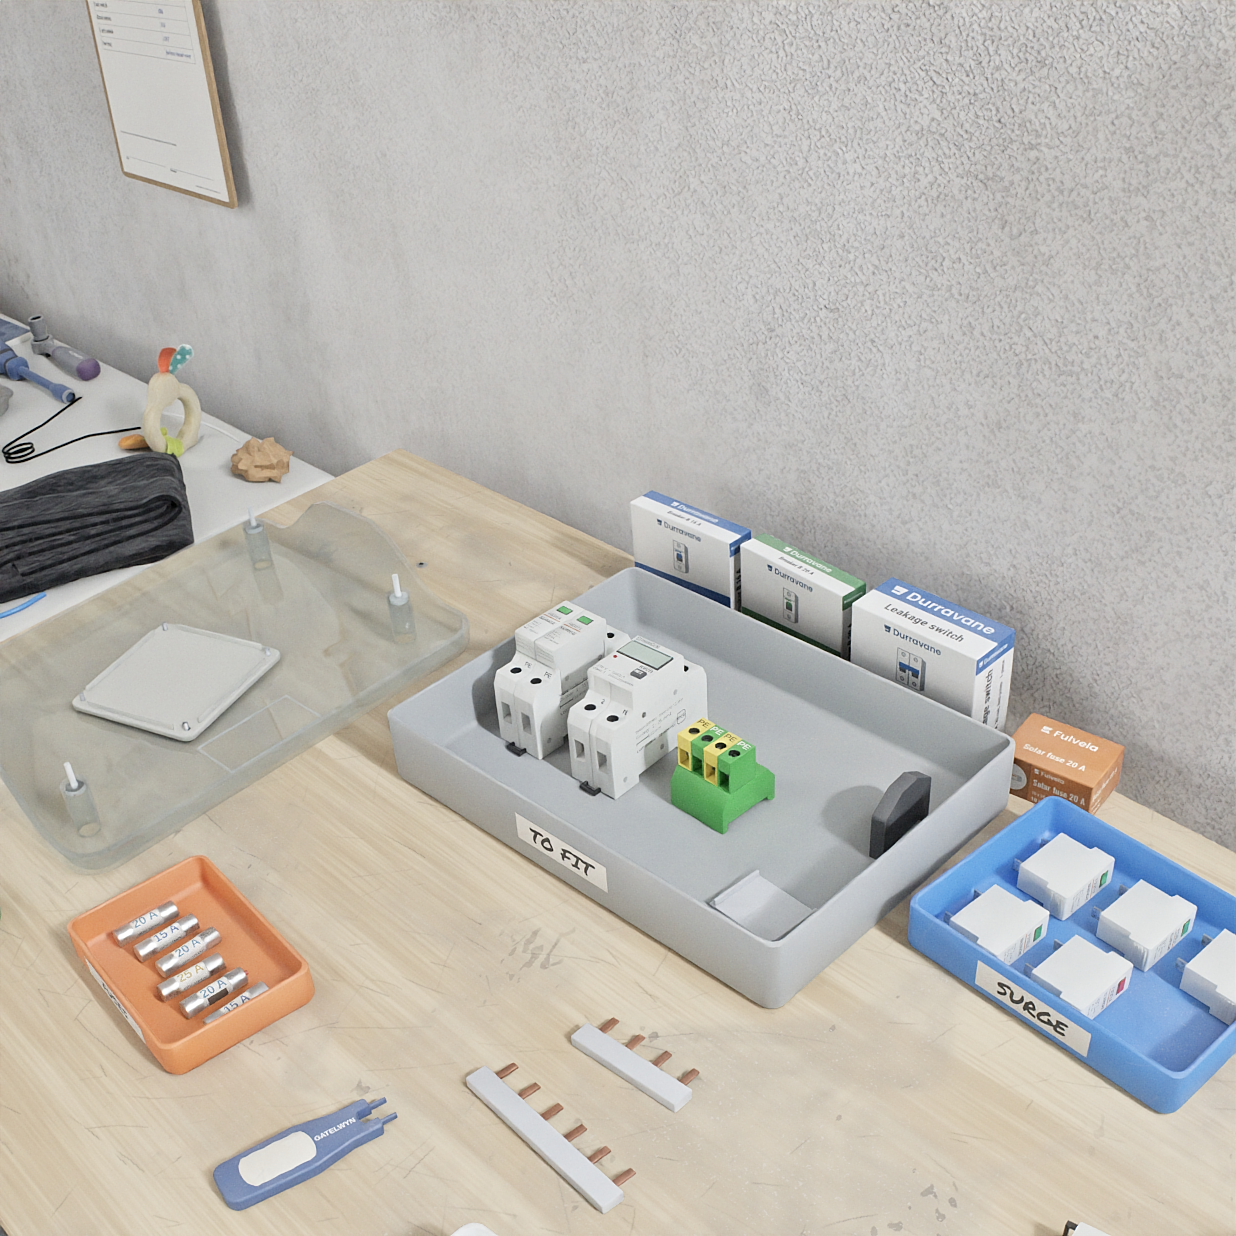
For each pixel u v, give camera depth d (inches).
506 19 39.65
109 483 54.59
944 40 29.93
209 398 64.76
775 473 40.57
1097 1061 27.98
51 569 51.39
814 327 36.92
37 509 53.71
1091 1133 27.15
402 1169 28.46
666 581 39.72
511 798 33.92
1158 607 32.88
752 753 33.89
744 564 38.96
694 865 33.87
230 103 52.22
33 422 62.89
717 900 32.61
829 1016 30.19
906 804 32.96
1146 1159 26.52
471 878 34.54
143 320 66.17
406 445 54.33
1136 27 26.50
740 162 36.04
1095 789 33.08
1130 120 27.63
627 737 35.19
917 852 31.79
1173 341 29.38
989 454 34.62
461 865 34.91
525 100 40.74
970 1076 28.57
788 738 36.97
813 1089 28.82
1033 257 31.02
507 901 33.83
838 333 36.41
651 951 32.16
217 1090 30.44
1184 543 31.53
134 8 52.68
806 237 35.66
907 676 35.68
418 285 48.99
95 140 61.53
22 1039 32.07
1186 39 25.84
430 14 41.87
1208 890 30.10
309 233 52.45
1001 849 32.25
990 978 29.55
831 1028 29.94
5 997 33.12
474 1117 29.25
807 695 37.71
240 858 35.94
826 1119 28.23
